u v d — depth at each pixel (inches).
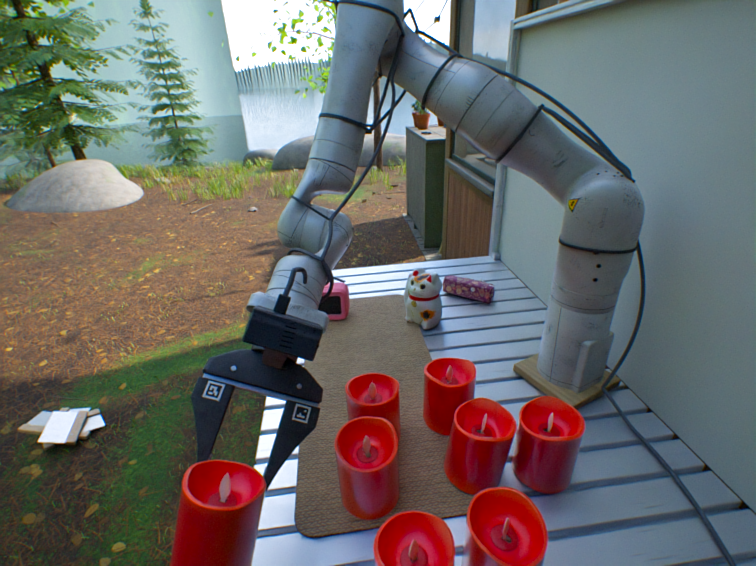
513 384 26.52
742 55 16.94
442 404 21.78
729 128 17.78
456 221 79.25
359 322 33.87
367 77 20.89
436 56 22.50
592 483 20.09
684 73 19.72
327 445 22.52
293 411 17.80
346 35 20.57
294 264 19.86
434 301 31.74
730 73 17.51
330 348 30.73
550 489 19.35
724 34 17.61
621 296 25.68
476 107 20.70
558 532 18.00
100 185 186.57
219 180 244.15
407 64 23.02
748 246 17.44
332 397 25.94
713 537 17.41
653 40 21.36
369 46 20.54
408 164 137.88
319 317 17.38
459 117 21.39
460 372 23.23
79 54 209.32
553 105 31.27
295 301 18.91
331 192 22.43
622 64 23.72
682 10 19.51
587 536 17.67
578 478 20.20
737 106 17.34
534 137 21.15
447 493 19.62
